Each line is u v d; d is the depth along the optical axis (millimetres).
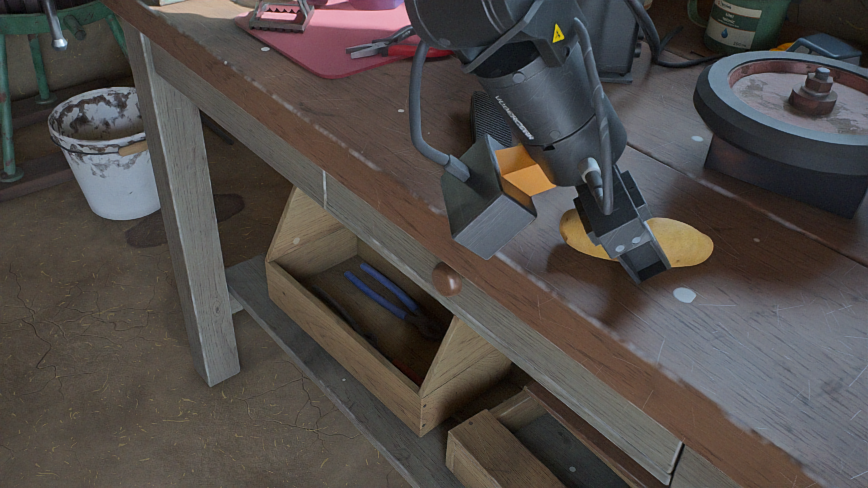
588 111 429
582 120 429
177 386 1518
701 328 485
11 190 1991
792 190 605
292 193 1315
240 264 1482
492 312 675
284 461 1388
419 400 1122
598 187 426
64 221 1936
